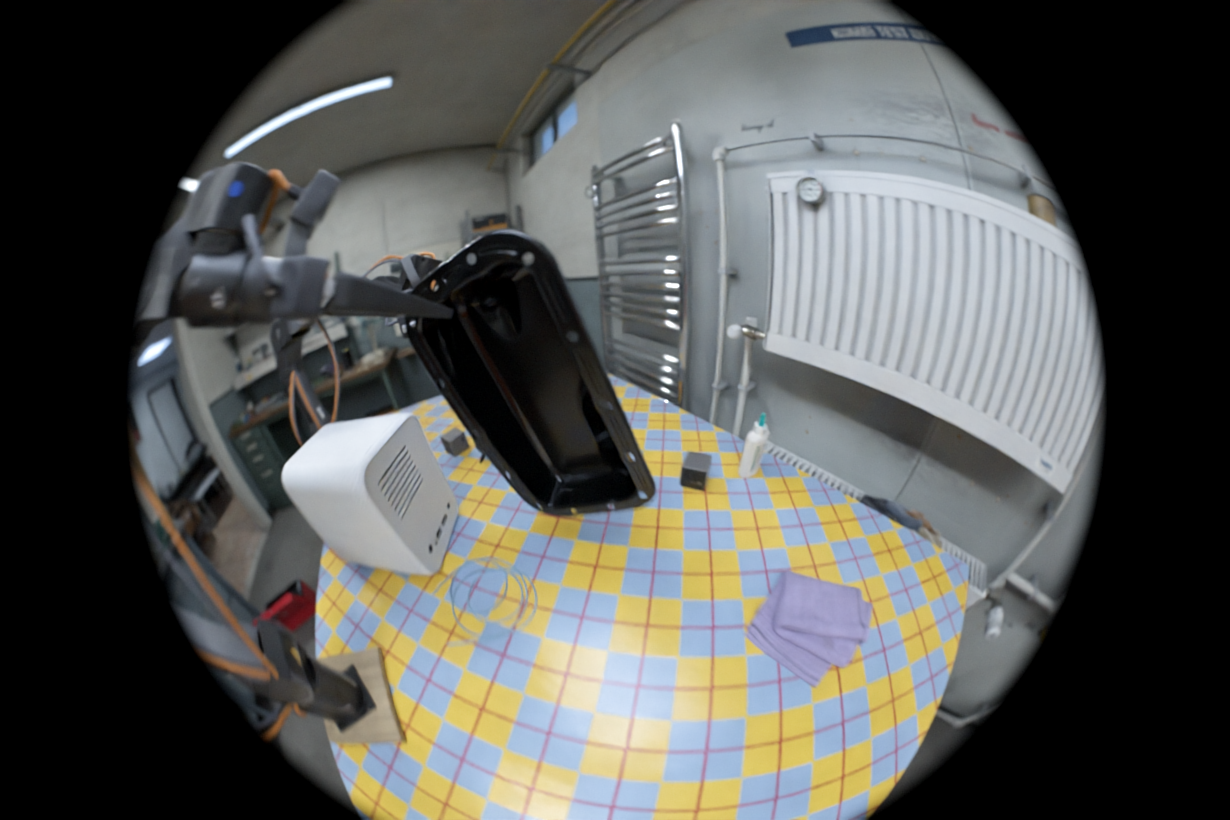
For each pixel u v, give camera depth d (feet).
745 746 0.355
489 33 1.214
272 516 3.439
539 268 0.592
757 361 2.396
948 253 0.564
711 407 3.093
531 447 1.155
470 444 2.149
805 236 1.277
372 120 2.151
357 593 0.833
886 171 0.785
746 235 1.999
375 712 0.304
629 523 1.413
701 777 0.275
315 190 0.235
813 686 0.484
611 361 4.180
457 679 0.613
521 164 5.385
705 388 3.085
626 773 0.326
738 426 2.607
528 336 0.924
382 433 0.935
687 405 3.087
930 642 0.338
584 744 0.440
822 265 1.268
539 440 1.163
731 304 2.427
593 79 2.352
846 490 1.701
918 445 1.234
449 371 0.817
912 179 0.530
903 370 1.025
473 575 1.102
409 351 6.320
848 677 0.450
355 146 2.654
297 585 2.035
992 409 0.518
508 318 0.910
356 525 0.785
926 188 0.487
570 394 1.028
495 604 0.974
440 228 6.097
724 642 0.780
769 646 0.707
